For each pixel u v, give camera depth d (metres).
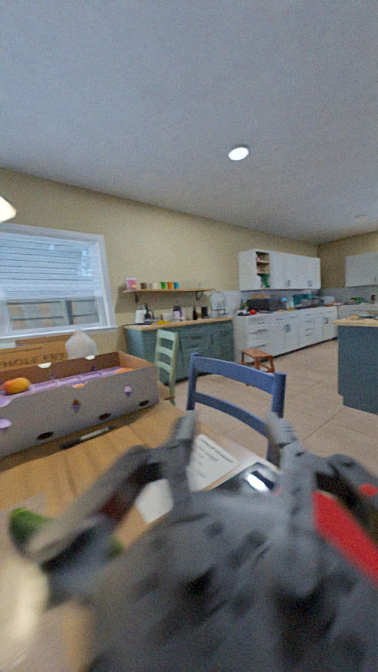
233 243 3.476
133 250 2.531
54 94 1.230
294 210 3.042
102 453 0.491
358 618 0.053
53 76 1.135
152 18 0.928
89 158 1.767
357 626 0.051
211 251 3.220
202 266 3.138
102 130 1.497
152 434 0.553
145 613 0.055
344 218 3.468
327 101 1.369
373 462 1.190
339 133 1.644
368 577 0.060
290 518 0.073
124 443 0.523
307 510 0.075
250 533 0.073
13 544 0.307
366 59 1.136
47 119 1.387
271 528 0.068
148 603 0.057
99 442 0.532
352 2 0.912
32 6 0.871
